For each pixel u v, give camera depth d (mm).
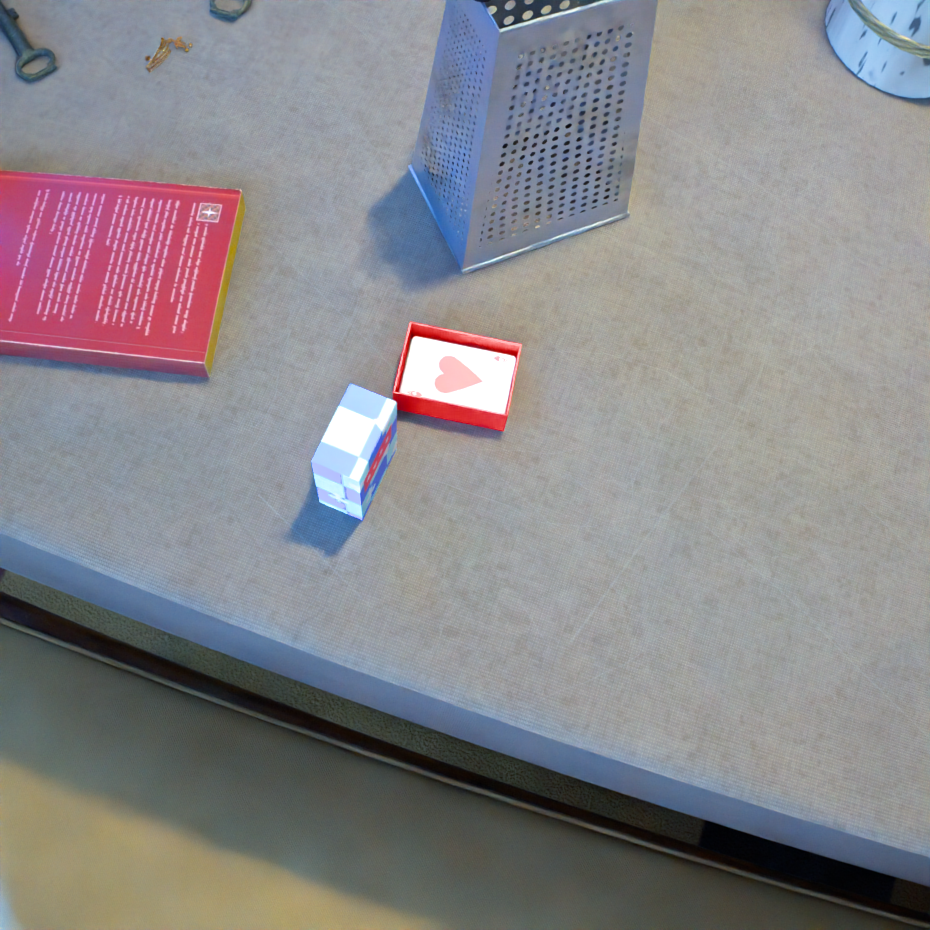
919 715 565
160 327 598
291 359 617
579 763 669
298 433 602
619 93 591
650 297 642
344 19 702
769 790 541
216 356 615
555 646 567
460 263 637
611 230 657
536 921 764
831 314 646
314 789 793
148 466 590
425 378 600
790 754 551
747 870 796
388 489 594
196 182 653
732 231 662
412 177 662
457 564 581
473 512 592
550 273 644
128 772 788
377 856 776
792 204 671
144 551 568
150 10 698
